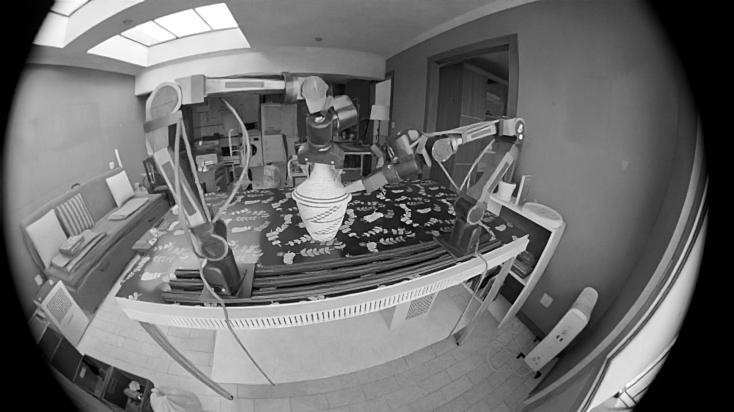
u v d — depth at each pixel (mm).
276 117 5307
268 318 356
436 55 1827
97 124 1182
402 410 628
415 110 2415
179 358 385
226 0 1027
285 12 1461
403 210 881
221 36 2065
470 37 1339
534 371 583
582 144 681
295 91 342
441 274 500
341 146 3644
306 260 543
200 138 4773
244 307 364
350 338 897
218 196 931
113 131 1533
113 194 1429
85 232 799
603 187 570
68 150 733
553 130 864
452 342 1011
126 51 1197
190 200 294
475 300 1334
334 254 578
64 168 691
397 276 476
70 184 796
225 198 913
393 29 1887
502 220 790
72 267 470
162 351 665
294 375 666
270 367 683
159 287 339
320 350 816
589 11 328
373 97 3850
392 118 3038
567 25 521
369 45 2499
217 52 2172
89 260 674
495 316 1084
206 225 307
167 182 260
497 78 2304
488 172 518
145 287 319
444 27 1574
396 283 471
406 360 929
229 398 558
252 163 5094
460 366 833
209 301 347
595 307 510
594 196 629
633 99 298
